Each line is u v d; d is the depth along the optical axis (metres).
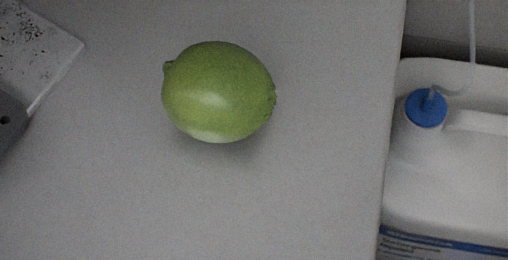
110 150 0.692
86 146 0.692
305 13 0.734
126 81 0.711
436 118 1.324
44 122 0.697
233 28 0.728
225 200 0.682
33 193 0.679
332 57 0.723
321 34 0.729
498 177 1.386
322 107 0.708
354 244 0.674
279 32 0.728
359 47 0.726
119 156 0.690
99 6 0.731
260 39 0.726
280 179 0.688
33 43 0.708
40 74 0.699
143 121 0.700
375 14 0.736
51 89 0.702
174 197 0.681
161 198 0.681
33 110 0.696
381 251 1.504
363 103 0.710
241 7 0.734
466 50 1.600
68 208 0.676
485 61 1.622
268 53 0.722
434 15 1.519
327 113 0.707
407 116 1.330
